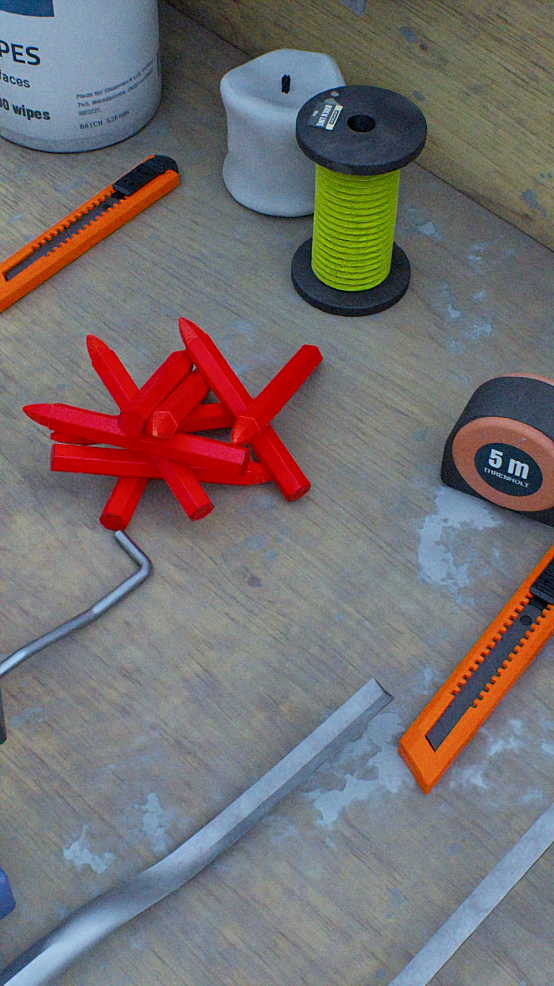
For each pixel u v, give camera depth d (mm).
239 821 595
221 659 654
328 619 668
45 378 764
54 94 850
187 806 607
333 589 679
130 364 772
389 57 850
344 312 795
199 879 586
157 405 675
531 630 656
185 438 673
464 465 694
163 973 561
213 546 695
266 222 848
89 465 690
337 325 793
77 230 828
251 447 717
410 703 640
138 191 847
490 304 806
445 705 627
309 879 587
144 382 764
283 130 801
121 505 694
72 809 605
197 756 622
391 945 570
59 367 770
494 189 843
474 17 781
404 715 636
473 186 855
